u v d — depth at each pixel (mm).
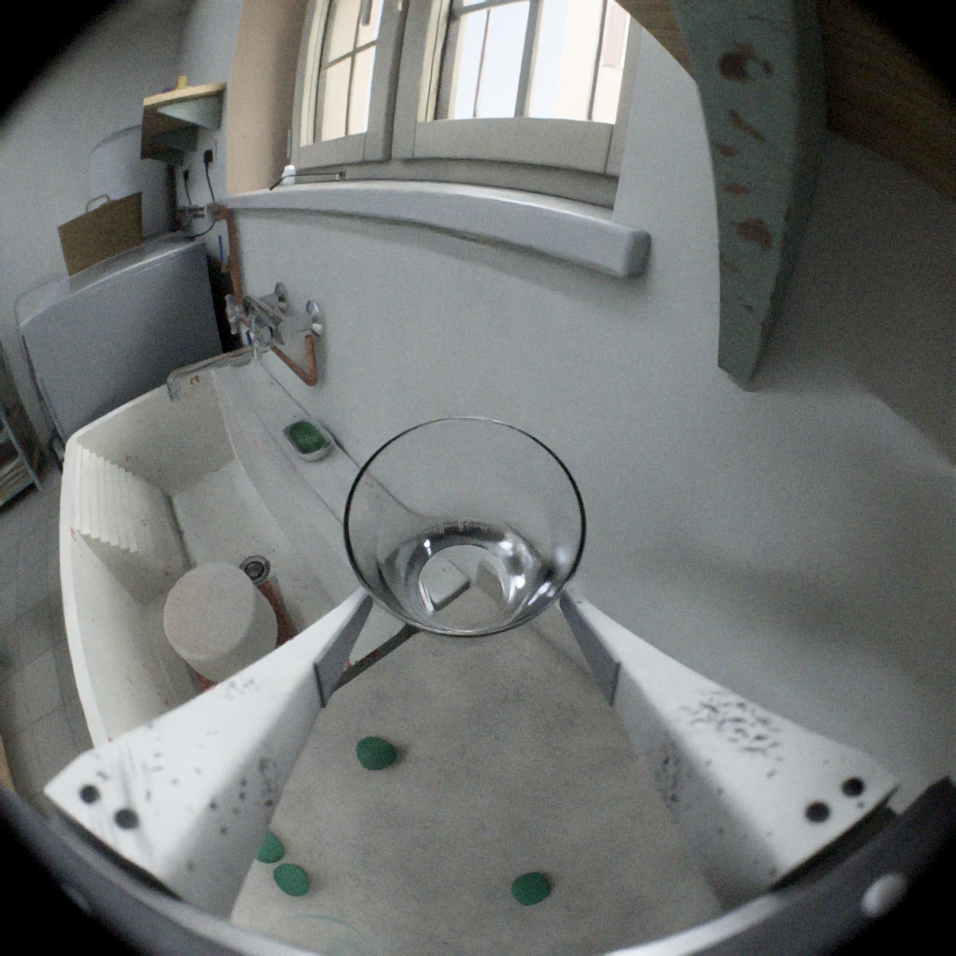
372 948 138
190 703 52
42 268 991
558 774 306
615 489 292
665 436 243
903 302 101
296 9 386
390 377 450
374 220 346
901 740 138
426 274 332
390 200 283
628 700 78
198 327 810
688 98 125
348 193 316
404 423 472
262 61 462
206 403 867
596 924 171
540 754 322
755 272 86
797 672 220
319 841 222
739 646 257
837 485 166
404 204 275
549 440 319
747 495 214
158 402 751
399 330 398
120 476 704
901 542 138
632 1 53
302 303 551
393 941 149
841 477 162
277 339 480
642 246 186
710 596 264
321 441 627
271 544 832
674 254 185
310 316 509
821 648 199
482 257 281
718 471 224
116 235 793
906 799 116
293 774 270
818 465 172
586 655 110
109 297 564
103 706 262
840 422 153
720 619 264
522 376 309
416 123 431
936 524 116
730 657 268
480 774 302
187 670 562
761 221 64
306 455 600
